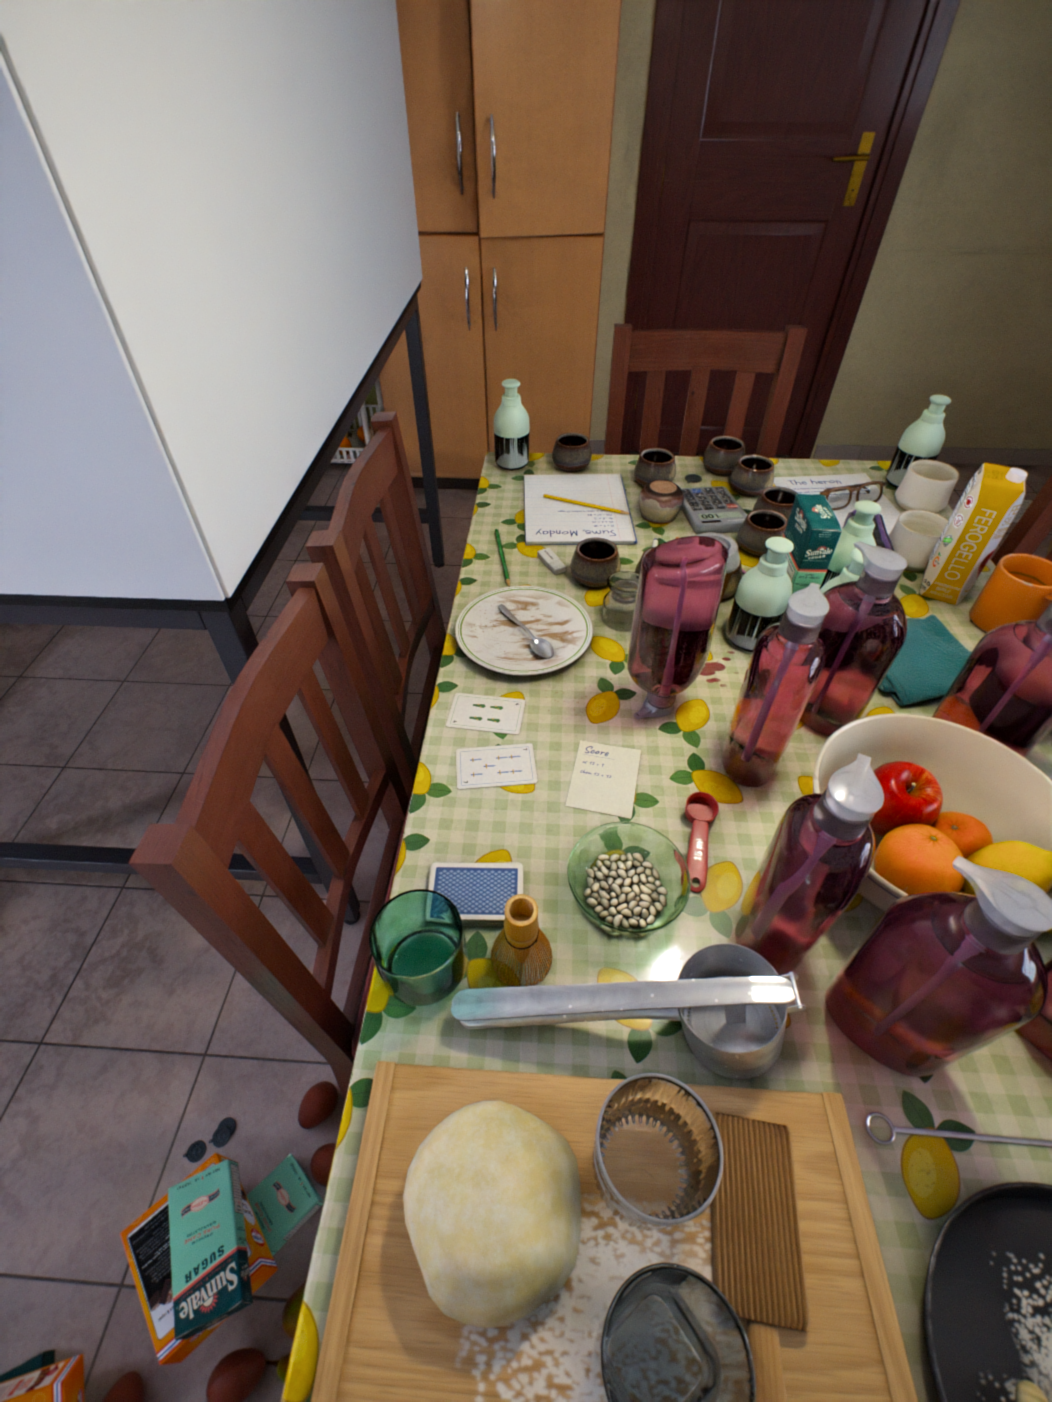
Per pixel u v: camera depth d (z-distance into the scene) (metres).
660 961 0.619
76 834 1.601
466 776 0.772
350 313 1.177
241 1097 1.204
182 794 1.683
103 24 0.532
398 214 1.487
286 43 0.872
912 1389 0.410
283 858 0.719
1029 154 2.171
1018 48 1.999
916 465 1.182
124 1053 1.257
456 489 2.785
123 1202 1.097
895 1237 0.477
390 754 1.034
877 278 2.448
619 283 2.513
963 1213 0.485
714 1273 0.446
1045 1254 0.469
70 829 1.611
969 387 2.699
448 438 2.565
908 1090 0.543
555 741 0.810
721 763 0.784
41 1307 1.008
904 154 2.182
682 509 1.188
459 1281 0.409
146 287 0.599
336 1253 0.473
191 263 0.670
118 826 1.616
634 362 1.447
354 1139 0.521
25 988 1.344
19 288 0.544
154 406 0.617
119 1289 1.022
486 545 1.118
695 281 2.510
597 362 2.722
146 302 0.600
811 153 2.220
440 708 0.851
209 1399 0.906
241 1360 0.932
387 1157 0.498
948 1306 0.450
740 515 1.145
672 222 2.381
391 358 2.364
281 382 0.897
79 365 0.586
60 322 0.561
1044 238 2.329
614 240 2.415
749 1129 0.500
